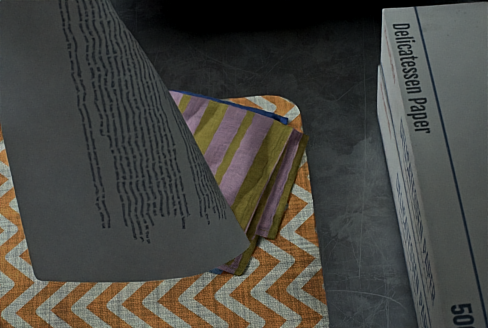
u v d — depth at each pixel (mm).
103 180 736
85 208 747
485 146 854
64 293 940
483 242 796
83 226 752
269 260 950
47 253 769
